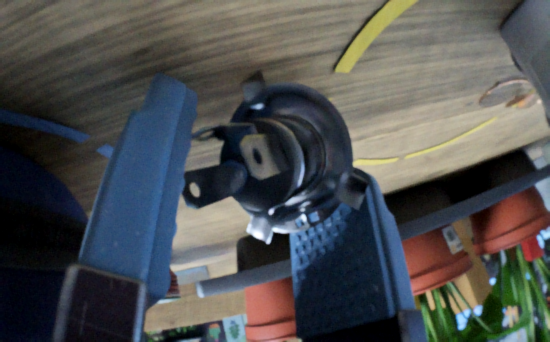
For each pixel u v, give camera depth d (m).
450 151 0.238
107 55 0.065
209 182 0.066
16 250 0.054
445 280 0.284
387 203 0.336
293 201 0.092
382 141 0.171
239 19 0.069
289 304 0.290
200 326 8.132
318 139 0.084
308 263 0.094
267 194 0.070
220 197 0.068
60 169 0.104
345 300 0.075
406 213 0.324
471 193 0.381
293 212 0.087
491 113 0.179
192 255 0.370
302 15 0.073
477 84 0.133
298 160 0.069
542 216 0.302
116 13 0.056
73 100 0.074
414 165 0.245
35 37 0.052
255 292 0.313
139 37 0.064
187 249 0.323
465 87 0.133
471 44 0.100
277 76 0.093
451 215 0.294
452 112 0.158
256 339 0.291
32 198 0.070
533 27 0.076
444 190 0.339
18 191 0.065
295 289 0.095
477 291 0.550
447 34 0.091
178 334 8.033
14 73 0.057
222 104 0.099
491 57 0.111
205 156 0.130
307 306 0.087
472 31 0.092
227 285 0.277
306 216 0.085
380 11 0.075
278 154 0.063
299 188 0.072
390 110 0.136
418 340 0.061
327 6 0.071
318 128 0.086
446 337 0.371
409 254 0.313
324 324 0.078
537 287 0.308
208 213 0.212
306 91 0.081
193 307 0.783
